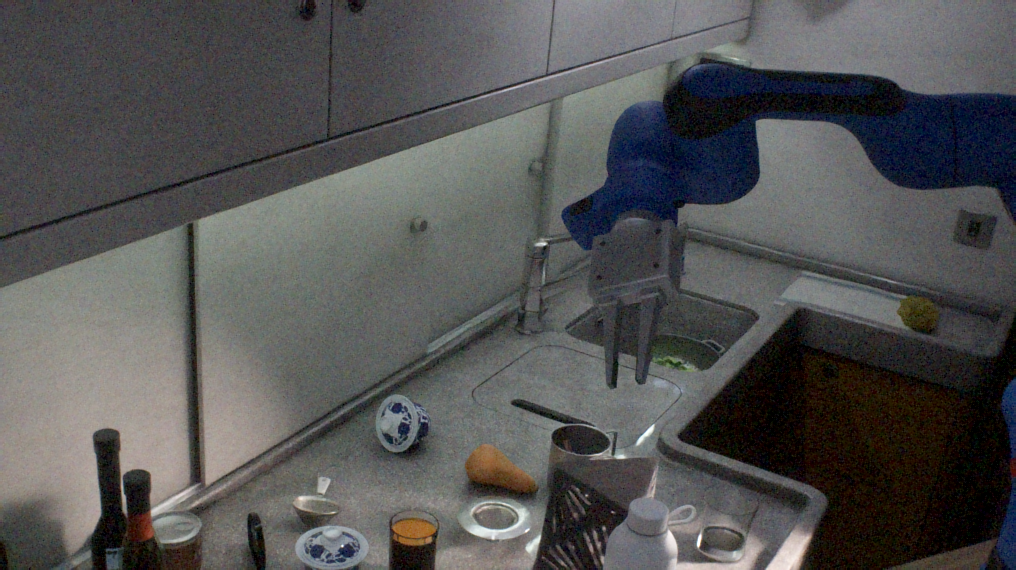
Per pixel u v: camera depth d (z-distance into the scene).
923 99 1.213
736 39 2.694
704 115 1.202
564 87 1.954
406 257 2.022
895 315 2.614
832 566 2.730
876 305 2.663
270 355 1.751
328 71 1.376
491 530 1.635
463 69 1.648
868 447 2.586
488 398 2.088
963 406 2.439
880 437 2.563
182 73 1.166
